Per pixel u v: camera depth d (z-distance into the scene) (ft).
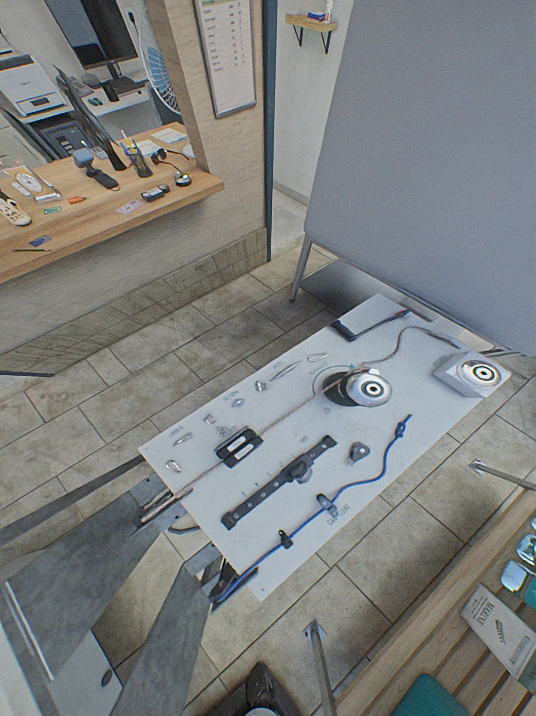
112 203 2.829
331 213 2.558
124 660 3.179
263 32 2.162
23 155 5.151
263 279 5.877
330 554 3.602
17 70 4.267
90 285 3.508
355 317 2.286
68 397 4.695
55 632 1.031
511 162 1.356
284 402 1.952
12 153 5.032
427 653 2.617
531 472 4.021
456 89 1.276
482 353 2.806
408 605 3.349
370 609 3.337
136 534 1.697
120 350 5.114
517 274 1.808
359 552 3.606
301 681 3.062
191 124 2.562
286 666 3.120
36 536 3.753
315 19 3.576
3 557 3.649
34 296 3.130
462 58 1.182
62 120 5.239
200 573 3.531
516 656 2.222
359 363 2.086
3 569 2.265
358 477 1.715
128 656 3.203
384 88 1.466
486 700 2.489
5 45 4.533
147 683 1.106
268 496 1.632
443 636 2.670
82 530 1.457
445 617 2.760
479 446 4.200
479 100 1.253
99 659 2.338
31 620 1.011
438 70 1.265
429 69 1.283
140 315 4.848
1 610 0.989
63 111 4.979
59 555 1.269
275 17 2.083
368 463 1.752
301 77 4.480
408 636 2.675
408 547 3.621
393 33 1.266
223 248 4.542
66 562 1.266
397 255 2.418
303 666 3.117
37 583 1.118
